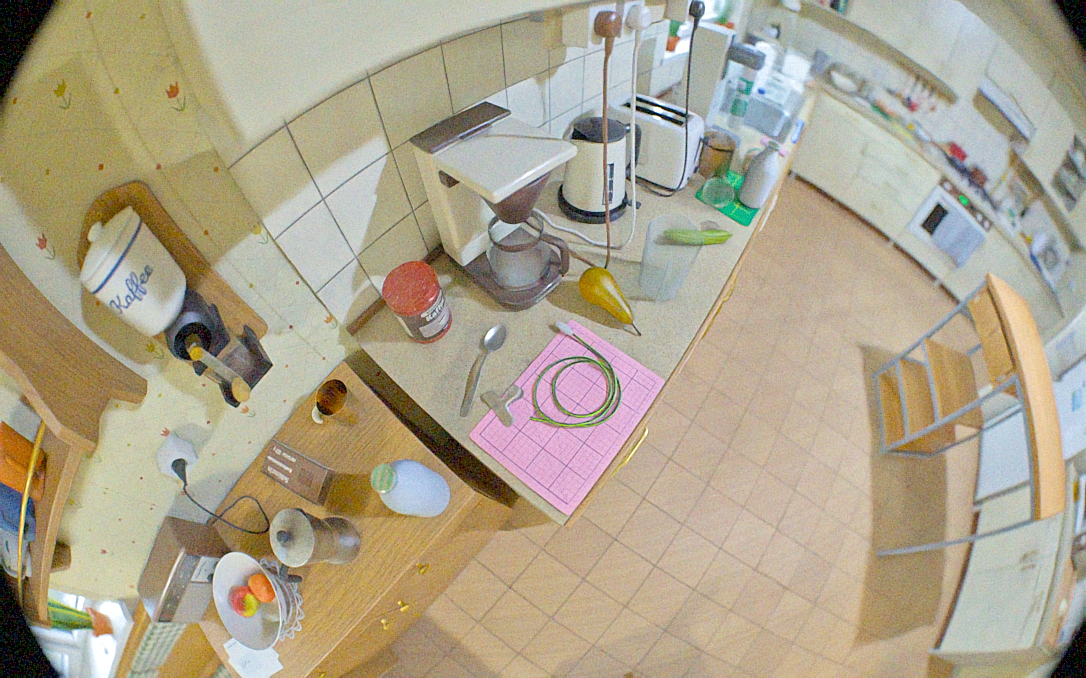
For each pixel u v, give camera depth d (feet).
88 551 0.616
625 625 3.669
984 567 2.345
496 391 2.171
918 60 3.723
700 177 3.233
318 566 1.692
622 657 3.437
